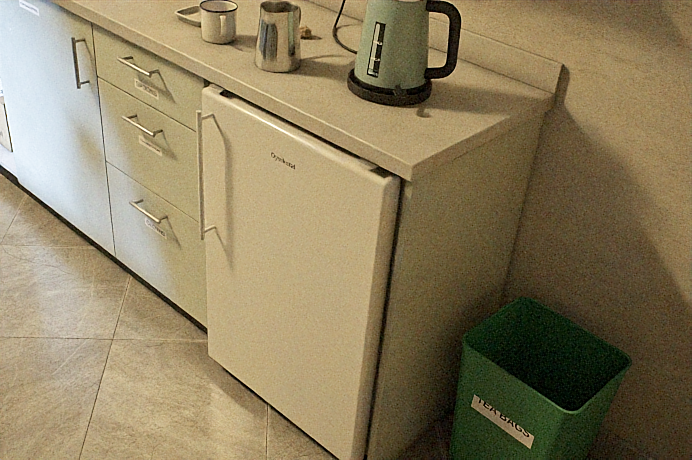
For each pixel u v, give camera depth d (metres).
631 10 1.554
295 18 1.666
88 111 2.202
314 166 1.567
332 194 1.561
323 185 1.569
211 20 1.786
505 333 1.911
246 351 2.020
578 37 1.652
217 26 1.792
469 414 1.817
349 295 1.642
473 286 1.871
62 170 2.462
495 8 1.763
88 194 2.397
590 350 1.809
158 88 1.914
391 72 1.580
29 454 1.899
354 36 1.933
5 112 2.806
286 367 1.916
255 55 1.718
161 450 1.942
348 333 1.693
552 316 1.859
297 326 1.817
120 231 2.340
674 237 1.669
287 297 1.802
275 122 1.621
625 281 1.792
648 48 1.559
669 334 1.763
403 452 1.996
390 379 1.743
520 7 1.720
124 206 2.263
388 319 1.637
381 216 1.489
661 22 1.522
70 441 1.943
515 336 1.947
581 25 1.638
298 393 1.922
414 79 1.601
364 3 2.000
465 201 1.641
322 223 1.616
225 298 1.995
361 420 1.804
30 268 2.505
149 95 1.953
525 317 1.916
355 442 1.838
